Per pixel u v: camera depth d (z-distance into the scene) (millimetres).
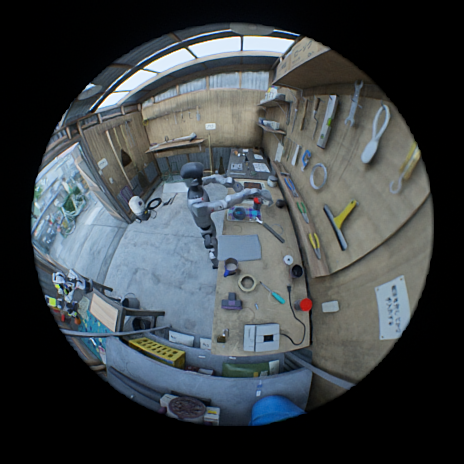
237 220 965
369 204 232
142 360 232
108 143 971
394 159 94
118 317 440
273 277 690
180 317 1104
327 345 272
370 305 170
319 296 484
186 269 1501
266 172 1542
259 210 1038
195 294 1304
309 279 620
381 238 181
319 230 549
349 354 133
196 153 2435
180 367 390
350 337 183
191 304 1222
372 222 222
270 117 1367
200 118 1713
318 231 558
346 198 349
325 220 500
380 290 152
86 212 2272
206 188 2606
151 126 1686
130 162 1572
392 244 144
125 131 1216
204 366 467
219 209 670
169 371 231
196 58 506
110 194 1320
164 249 1668
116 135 1029
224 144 2192
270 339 426
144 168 2047
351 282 299
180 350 525
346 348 166
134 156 1692
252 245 827
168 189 2516
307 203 678
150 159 2230
